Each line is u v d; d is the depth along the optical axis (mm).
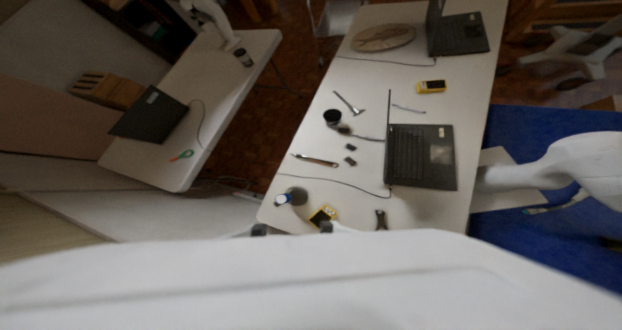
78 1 1470
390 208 536
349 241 72
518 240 641
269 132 1616
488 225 676
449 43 683
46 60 1416
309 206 592
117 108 1822
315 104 740
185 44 2116
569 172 350
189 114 891
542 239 627
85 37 1560
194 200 818
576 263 588
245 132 1678
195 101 917
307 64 1822
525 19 1265
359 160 611
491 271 50
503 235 656
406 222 514
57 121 1059
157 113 742
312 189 611
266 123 1661
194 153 790
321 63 1698
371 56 766
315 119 712
